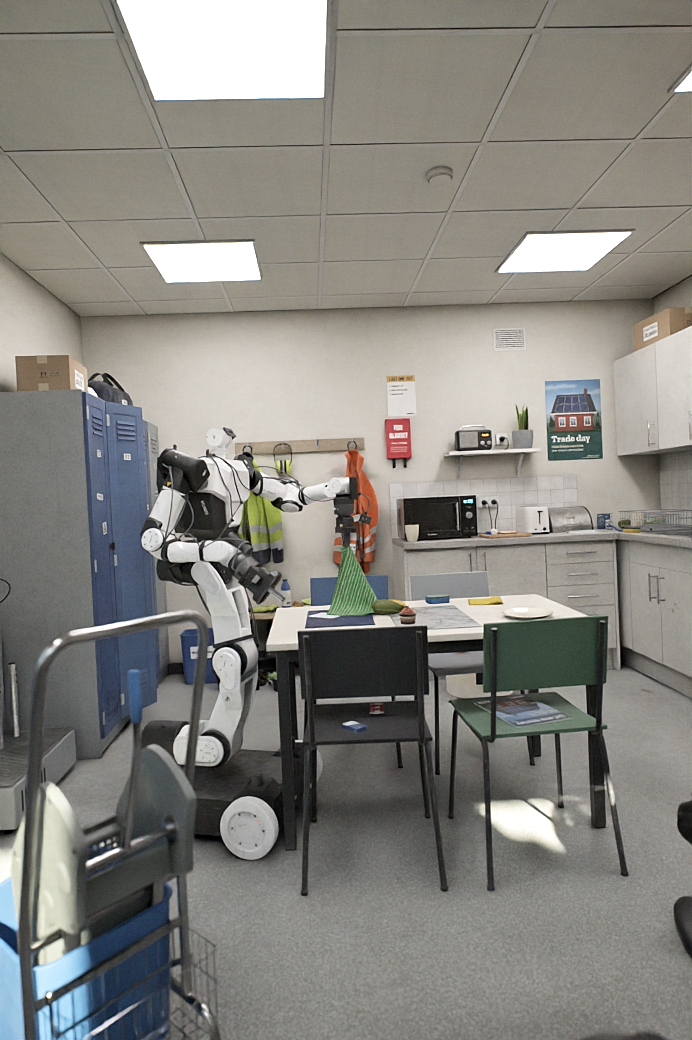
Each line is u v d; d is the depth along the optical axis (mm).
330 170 2753
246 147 2539
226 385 4713
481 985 1601
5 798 2433
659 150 2711
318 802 2612
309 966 1694
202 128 2402
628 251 3860
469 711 2285
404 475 4788
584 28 1968
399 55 2054
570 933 1774
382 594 3327
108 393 4087
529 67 2143
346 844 2284
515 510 4825
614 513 4871
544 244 3650
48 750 2805
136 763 1148
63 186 2781
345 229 3360
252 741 3315
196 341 4697
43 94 2164
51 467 3145
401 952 1730
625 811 2425
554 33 1984
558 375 4832
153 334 4681
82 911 1087
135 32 1881
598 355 4844
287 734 2251
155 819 1303
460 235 3507
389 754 3065
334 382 4751
